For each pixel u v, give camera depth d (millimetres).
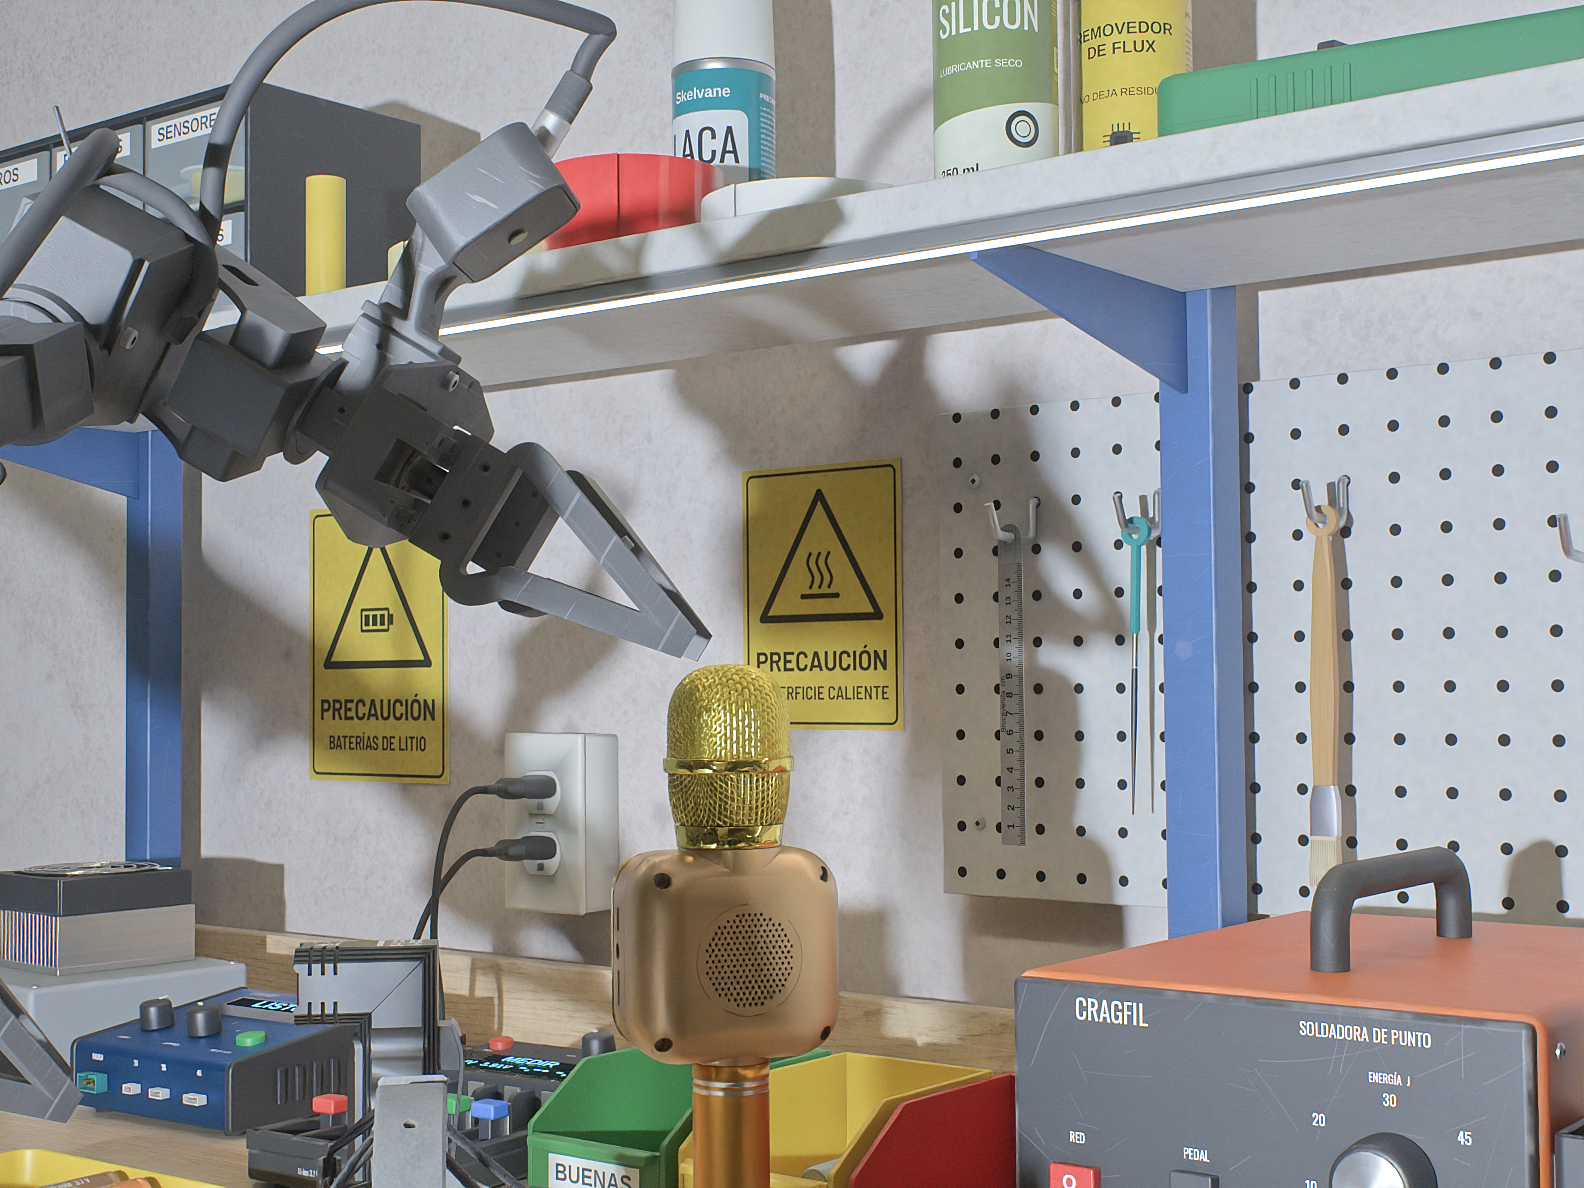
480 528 639
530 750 1360
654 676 1345
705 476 1323
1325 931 743
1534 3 1009
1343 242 924
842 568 1253
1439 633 1007
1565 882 967
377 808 1505
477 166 670
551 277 1019
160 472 1575
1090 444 1128
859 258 912
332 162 1275
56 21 1784
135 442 1574
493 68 1452
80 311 600
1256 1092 695
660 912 748
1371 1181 650
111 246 594
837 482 1257
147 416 690
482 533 647
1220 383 1039
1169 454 1045
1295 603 1053
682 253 967
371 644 1511
